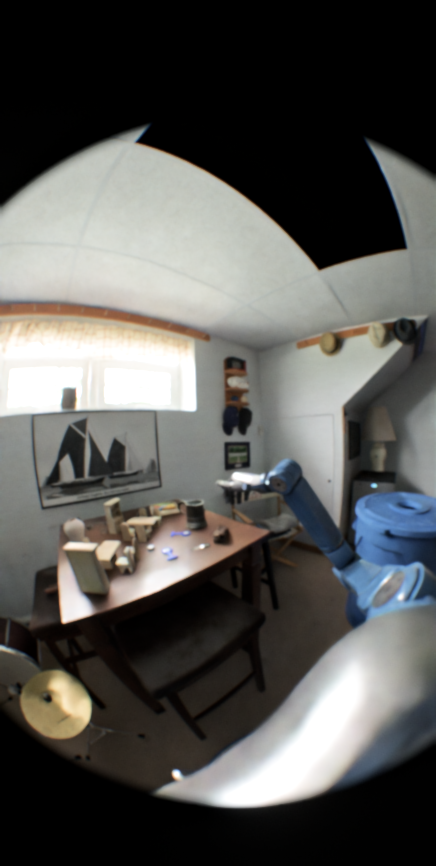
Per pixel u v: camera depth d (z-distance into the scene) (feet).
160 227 1.609
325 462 6.175
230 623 1.719
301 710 0.172
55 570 2.130
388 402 6.798
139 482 4.470
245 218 1.622
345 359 5.216
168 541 2.566
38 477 2.790
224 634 1.578
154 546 2.319
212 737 1.062
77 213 0.748
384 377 5.412
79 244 1.342
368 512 3.139
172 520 3.324
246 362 6.980
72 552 1.301
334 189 0.823
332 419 5.843
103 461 3.836
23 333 2.198
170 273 2.795
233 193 1.128
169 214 1.387
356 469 7.395
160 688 0.882
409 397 6.115
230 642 1.489
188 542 2.553
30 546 2.552
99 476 3.777
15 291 1.431
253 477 2.122
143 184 0.721
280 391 7.032
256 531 2.832
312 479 6.561
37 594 1.536
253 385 7.297
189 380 5.642
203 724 1.307
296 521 5.736
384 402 6.922
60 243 1.114
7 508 2.253
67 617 0.968
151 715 1.317
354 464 7.062
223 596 2.134
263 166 0.640
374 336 4.109
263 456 7.866
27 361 2.767
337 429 5.768
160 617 1.756
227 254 2.455
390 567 0.884
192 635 1.541
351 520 6.552
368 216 1.113
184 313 4.372
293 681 2.129
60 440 3.124
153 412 4.642
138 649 1.235
